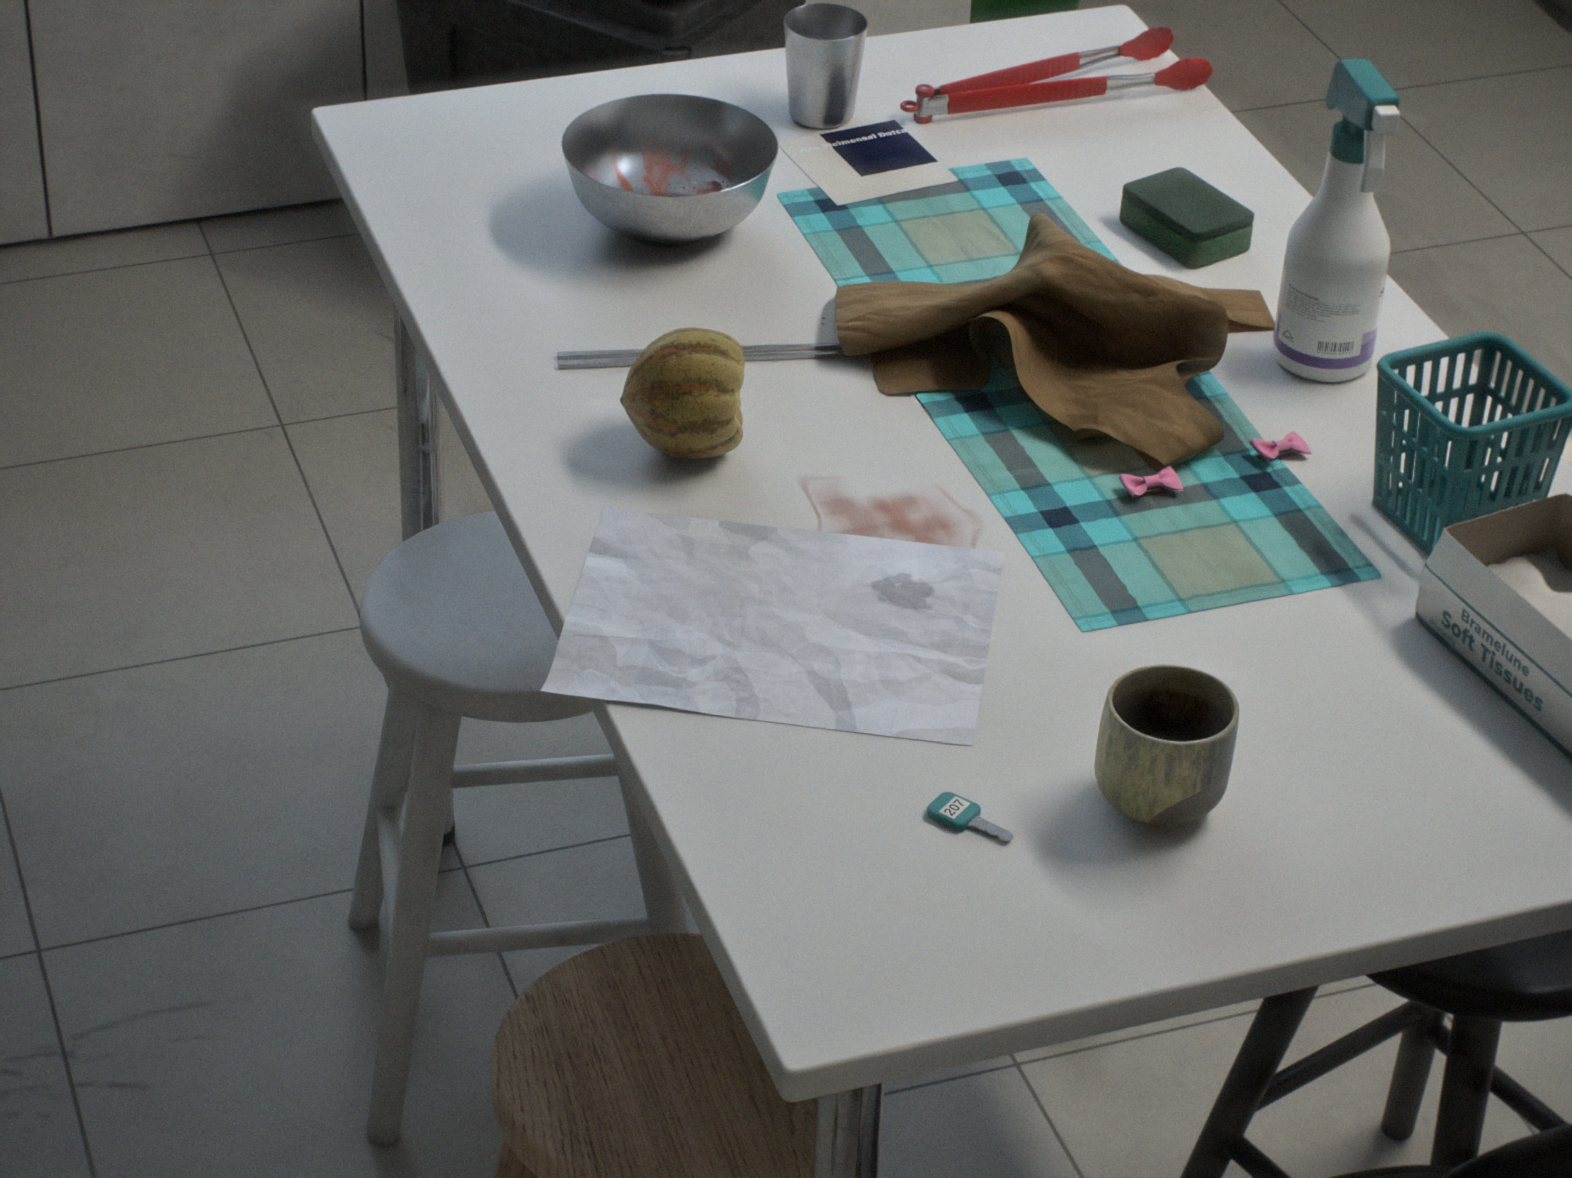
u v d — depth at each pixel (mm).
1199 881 1975
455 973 2986
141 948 3001
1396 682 2142
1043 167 2701
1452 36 4619
